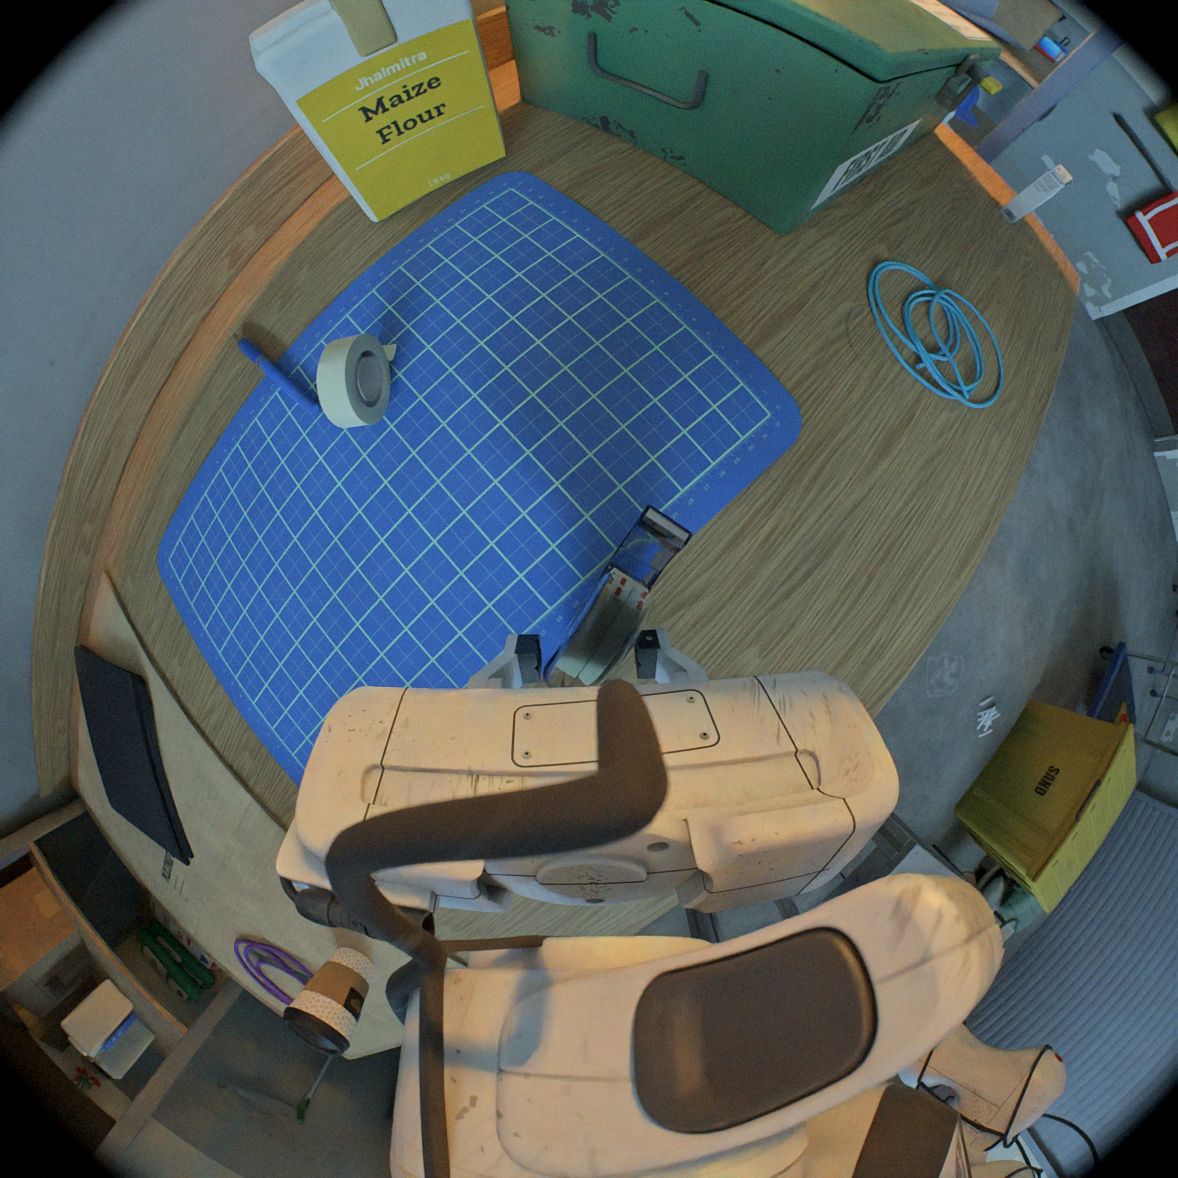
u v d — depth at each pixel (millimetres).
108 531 238
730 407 231
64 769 253
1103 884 1016
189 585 240
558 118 209
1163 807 850
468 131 168
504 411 232
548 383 230
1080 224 590
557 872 97
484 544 238
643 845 94
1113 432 994
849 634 246
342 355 175
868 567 242
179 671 250
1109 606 1073
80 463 176
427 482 235
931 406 232
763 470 234
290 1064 614
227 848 261
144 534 239
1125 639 1090
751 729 127
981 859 1175
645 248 224
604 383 230
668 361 229
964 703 1101
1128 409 975
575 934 267
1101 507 1032
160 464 234
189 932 283
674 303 225
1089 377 973
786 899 838
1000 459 234
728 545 241
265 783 257
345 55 70
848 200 215
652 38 105
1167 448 868
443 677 245
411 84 110
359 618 242
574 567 240
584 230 220
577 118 205
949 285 221
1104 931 760
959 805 1121
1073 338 956
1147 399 900
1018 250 210
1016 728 1088
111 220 81
